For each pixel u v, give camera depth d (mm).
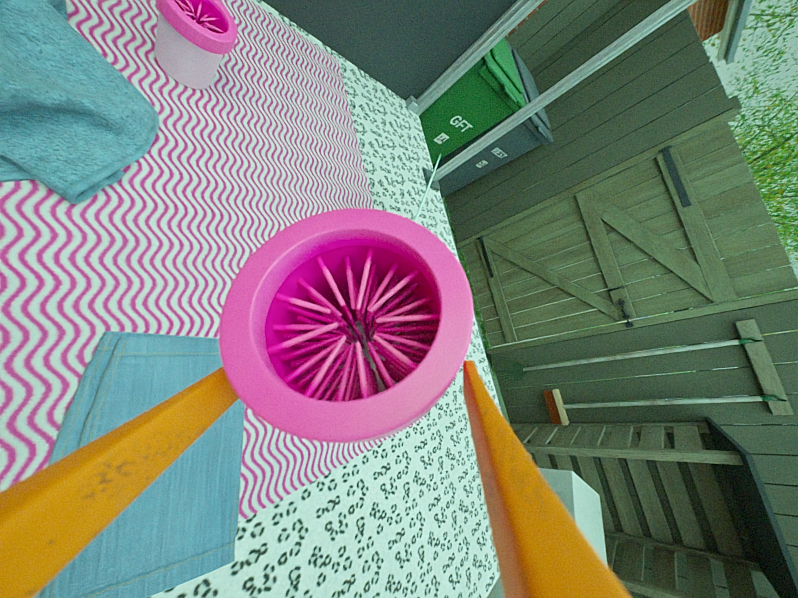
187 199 406
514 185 2344
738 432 1629
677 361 1775
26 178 300
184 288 375
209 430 350
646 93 1789
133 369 317
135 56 409
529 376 2364
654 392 1856
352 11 670
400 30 735
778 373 1522
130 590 275
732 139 1587
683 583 1824
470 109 1602
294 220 522
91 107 319
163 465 81
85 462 64
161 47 407
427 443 607
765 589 1601
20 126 298
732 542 1655
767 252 1533
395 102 901
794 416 1497
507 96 1550
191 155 426
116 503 68
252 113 520
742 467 1374
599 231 1992
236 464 355
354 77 780
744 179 1569
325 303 127
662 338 1814
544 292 2267
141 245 356
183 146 422
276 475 392
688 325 1733
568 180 2093
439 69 868
